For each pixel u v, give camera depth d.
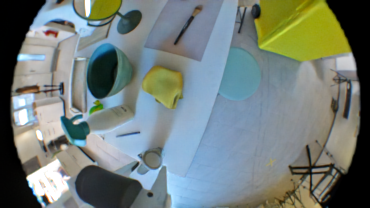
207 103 0.296
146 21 0.274
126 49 0.300
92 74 0.245
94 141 1.444
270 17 0.517
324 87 0.685
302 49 0.492
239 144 1.074
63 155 1.055
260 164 1.080
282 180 1.073
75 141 0.121
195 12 0.238
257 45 0.859
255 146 1.051
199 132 0.314
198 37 0.263
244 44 0.886
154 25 0.271
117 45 0.302
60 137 1.405
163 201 0.063
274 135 0.993
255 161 1.082
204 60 0.276
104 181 0.051
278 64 0.850
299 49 0.522
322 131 0.791
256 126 1.013
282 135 0.973
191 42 0.269
